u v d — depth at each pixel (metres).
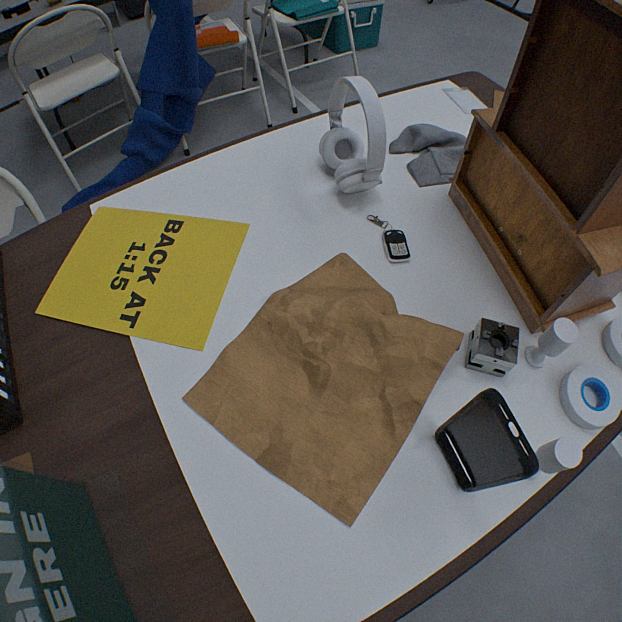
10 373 0.456
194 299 0.524
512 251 0.515
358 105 0.758
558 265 0.430
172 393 0.459
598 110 0.311
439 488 0.400
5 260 0.573
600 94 0.302
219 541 0.375
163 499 0.399
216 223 0.592
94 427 0.438
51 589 0.245
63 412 0.446
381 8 2.175
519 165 0.435
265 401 0.446
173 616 0.336
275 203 0.614
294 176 0.646
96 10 1.215
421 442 0.427
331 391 0.446
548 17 0.325
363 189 0.612
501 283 0.535
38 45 1.161
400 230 0.567
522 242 0.488
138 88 1.453
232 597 0.348
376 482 0.403
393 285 0.534
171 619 0.334
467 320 0.505
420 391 0.435
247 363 0.468
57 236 0.595
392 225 0.589
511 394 0.452
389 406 0.435
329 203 0.613
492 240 0.534
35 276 0.554
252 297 0.526
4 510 0.247
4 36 1.253
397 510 0.390
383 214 0.600
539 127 0.398
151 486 0.405
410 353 0.437
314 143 0.692
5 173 0.720
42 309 0.518
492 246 0.538
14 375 0.465
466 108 0.759
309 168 0.656
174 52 1.420
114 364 0.480
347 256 0.555
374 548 0.371
